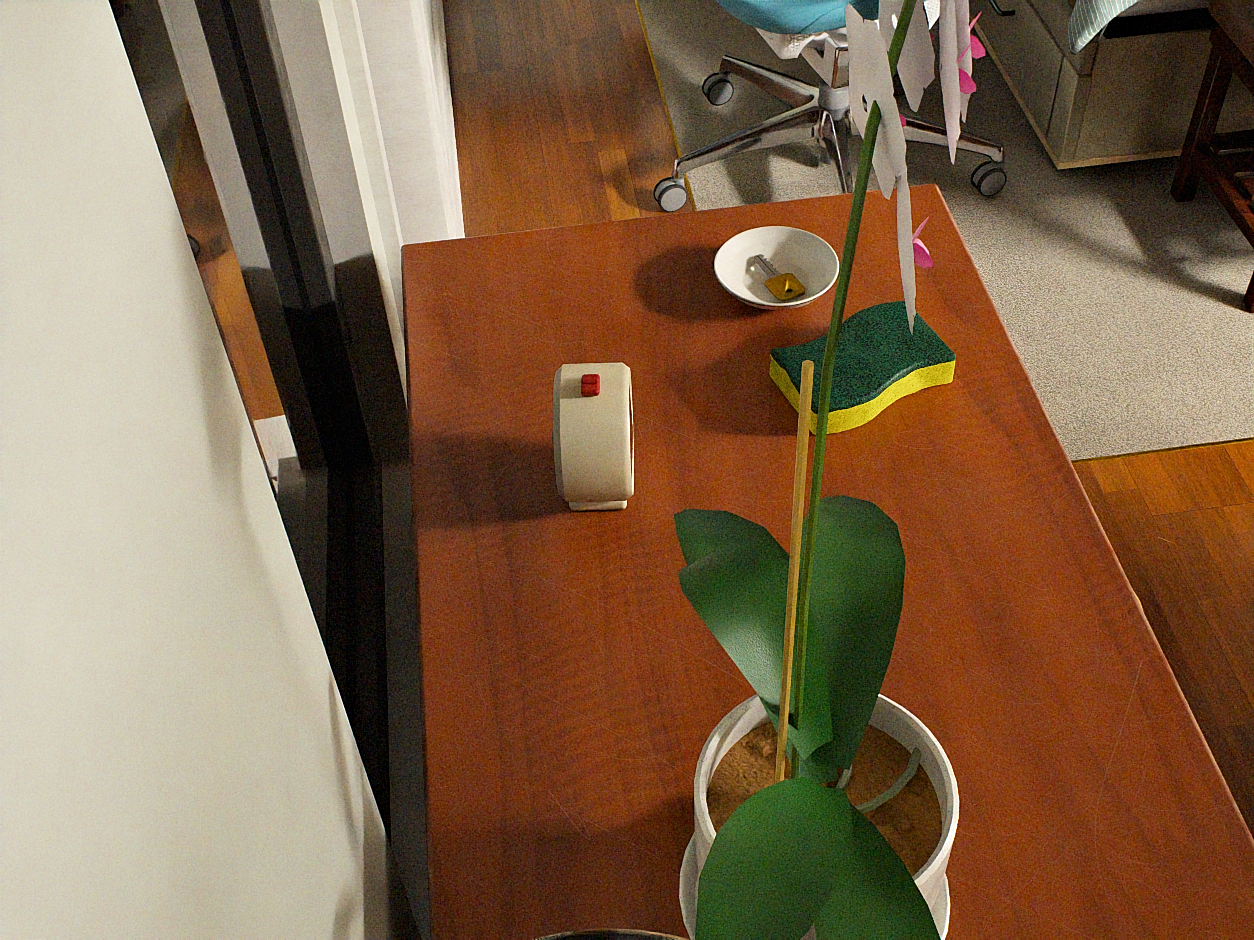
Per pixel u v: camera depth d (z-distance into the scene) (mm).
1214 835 723
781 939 512
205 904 384
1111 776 748
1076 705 779
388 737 1062
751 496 892
